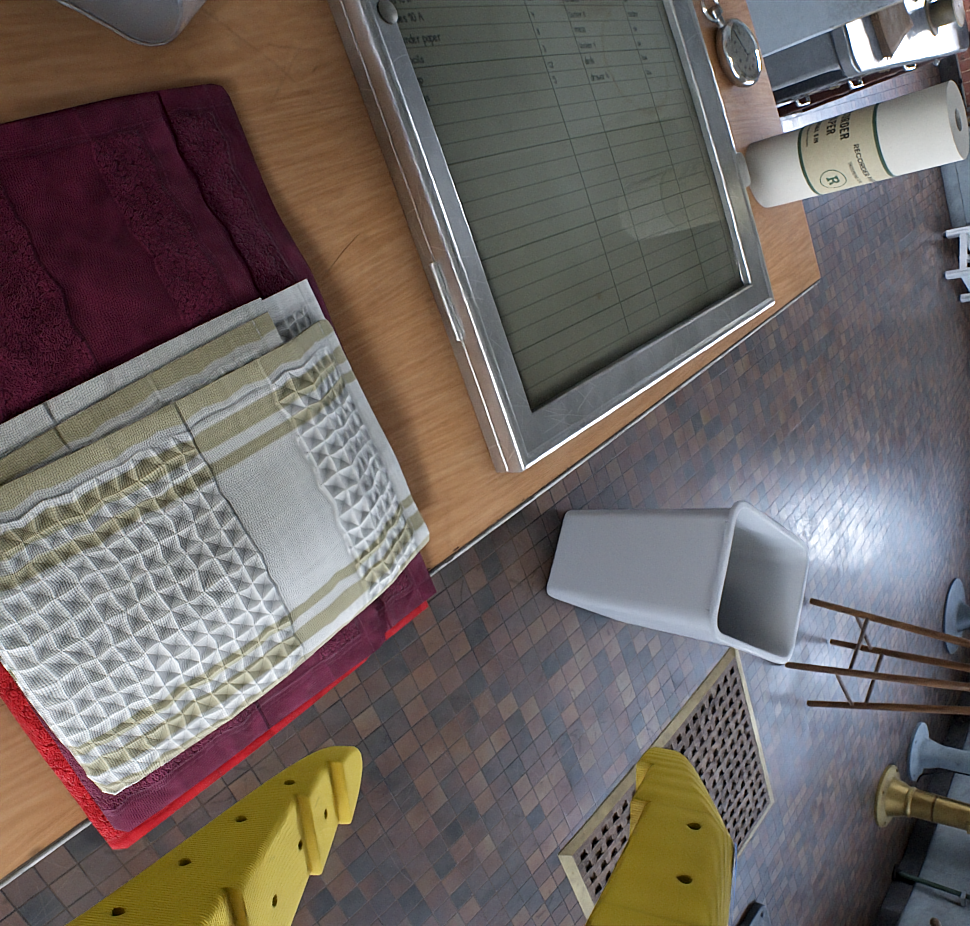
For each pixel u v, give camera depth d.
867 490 3.239
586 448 0.417
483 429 0.364
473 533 0.362
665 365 0.436
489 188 0.363
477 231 0.358
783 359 2.678
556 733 1.855
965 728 4.230
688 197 0.482
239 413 0.240
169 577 0.223
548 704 1.835
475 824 1.675
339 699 1.443
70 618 0.203
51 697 0.198
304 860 0.096
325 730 1.421
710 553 1.500
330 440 0.264
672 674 2.193
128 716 0.217
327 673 0.291
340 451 0.267
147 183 0.241
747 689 2.497
